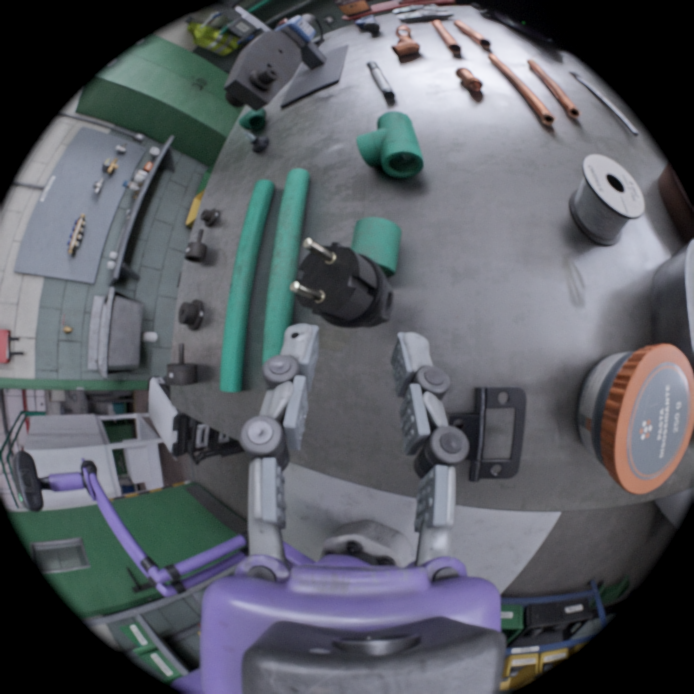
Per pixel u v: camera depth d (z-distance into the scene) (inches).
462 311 6.09
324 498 14.28
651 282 2.93
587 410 3.68
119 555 25.75
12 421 62.53
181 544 40.29
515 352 5.38
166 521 46.39
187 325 12.26
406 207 6.88
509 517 9.07
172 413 30.57
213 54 34.02
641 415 1.99
